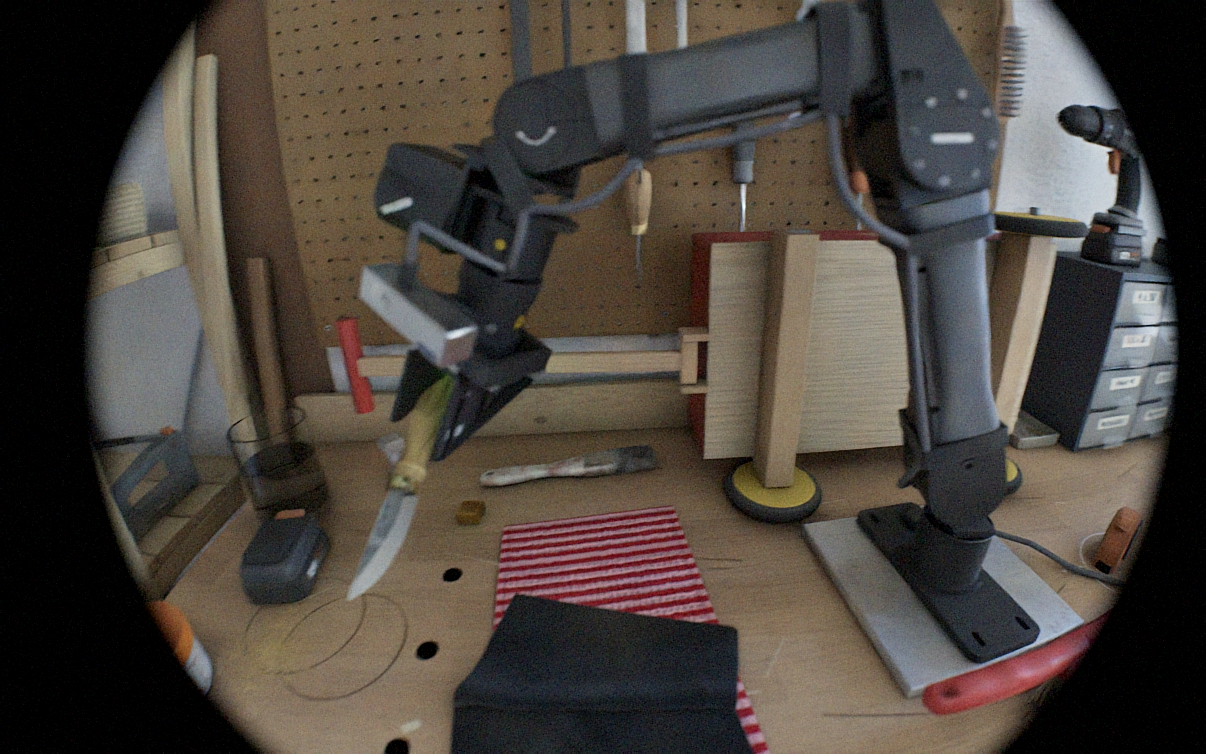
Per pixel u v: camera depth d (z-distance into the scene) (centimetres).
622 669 34.8
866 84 26.2
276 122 55.6
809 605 40.4
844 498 54.3
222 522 60.4
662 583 43.2
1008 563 41.1
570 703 31.5
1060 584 39.0
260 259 59.9
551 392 67.7
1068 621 33.6
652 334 69.3
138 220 47.7
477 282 33.3
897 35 23.9
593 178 59.1
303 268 60.2
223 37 50.9
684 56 27.2
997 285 49.4
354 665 34.9
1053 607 35.4
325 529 50.2
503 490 57.4
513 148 30.6
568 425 69.7
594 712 31.7
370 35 51.4
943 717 29.4
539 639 37.5
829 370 52.7
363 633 37.9
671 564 45.4
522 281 34.7
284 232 60.5
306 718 30.0
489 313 34.4
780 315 45.4
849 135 56.3
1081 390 58.1
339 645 36.5
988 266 49.8
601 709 31.5
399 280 30.3
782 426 49.4
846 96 26.5
